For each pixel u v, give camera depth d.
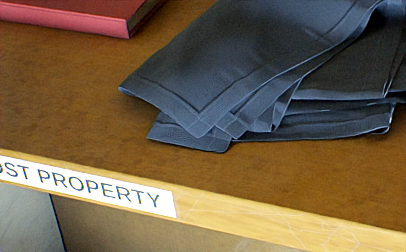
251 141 0.559
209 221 0.539
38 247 0.942
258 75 0.579
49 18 0.670
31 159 0.566
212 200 0.528
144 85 0.587
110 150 0.563
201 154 0.553
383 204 0.509
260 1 0.634
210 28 0.614
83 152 0.563
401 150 0.542
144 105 0.595
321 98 0.568
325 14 0.621
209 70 0.582
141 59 0.635
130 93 0.603
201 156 0.552
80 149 0.566
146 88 0.584
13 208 0.898
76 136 0.576
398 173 0.527
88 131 0.579
